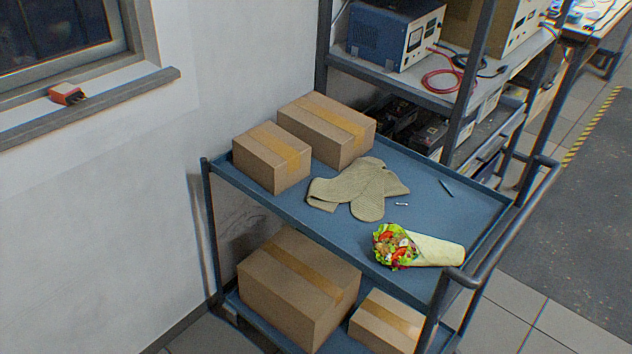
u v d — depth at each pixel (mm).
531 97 2102
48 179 1069
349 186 1289
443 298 919
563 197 2472
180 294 1662
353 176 1319
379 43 1528
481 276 856
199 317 1817
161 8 1097
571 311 1930
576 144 2865
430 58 1636
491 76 1540
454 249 1074
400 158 1410
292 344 1605
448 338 1652
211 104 1362
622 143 2893
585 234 2269
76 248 1217
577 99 3297
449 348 1613
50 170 1062
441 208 1250
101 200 1211
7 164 981
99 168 1162
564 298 1974
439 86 1484
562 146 2846
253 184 1288
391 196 1269
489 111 2078
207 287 1777
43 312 1227
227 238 1734
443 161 1491
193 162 1413
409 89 1464
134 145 1214
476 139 1929
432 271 1085
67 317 1299
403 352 1497
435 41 1646
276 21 1418
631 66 3754
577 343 1817
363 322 1572
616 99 3316
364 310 1608
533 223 2310
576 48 2001
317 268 1610
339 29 1692
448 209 1248
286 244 1687
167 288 1589
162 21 1115
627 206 2444
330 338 1630
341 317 1655
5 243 1057
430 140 1616
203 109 1347
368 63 1584
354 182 1300
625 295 2002
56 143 1045
